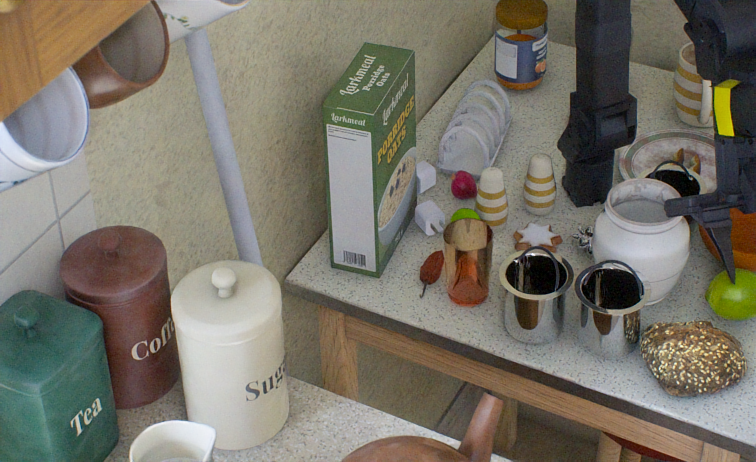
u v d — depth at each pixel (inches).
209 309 52.16
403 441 48.83
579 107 72.96
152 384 56.07
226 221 68.13
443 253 73.10
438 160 78.43
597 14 69.30
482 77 85.11
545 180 74.10
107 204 59.28
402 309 70.02
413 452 47.73
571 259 72.42
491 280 71.42
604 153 75.15
